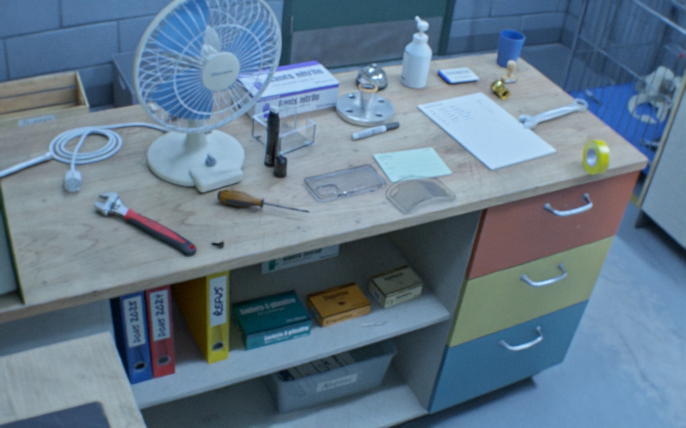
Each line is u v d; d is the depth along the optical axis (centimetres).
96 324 144.0
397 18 401.1
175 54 151.1
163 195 158.4
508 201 173.8
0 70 318.4
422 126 190.5
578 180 181.8
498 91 206.4
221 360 177.1
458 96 204.8
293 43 381.7
